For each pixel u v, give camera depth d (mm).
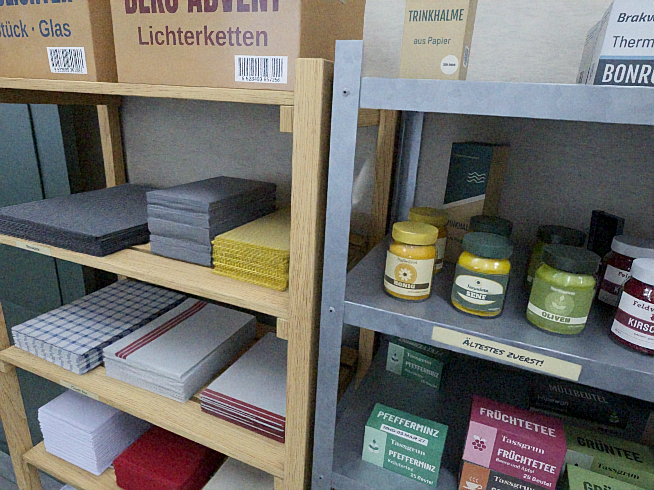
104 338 1017
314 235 580
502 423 616
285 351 1031
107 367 963
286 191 1103
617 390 483
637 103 402
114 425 1122
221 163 1159
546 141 837
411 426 702
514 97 441
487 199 709
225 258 736
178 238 808
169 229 801
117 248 833
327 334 618
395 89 486
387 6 882
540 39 794
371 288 639
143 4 642
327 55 674
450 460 732
